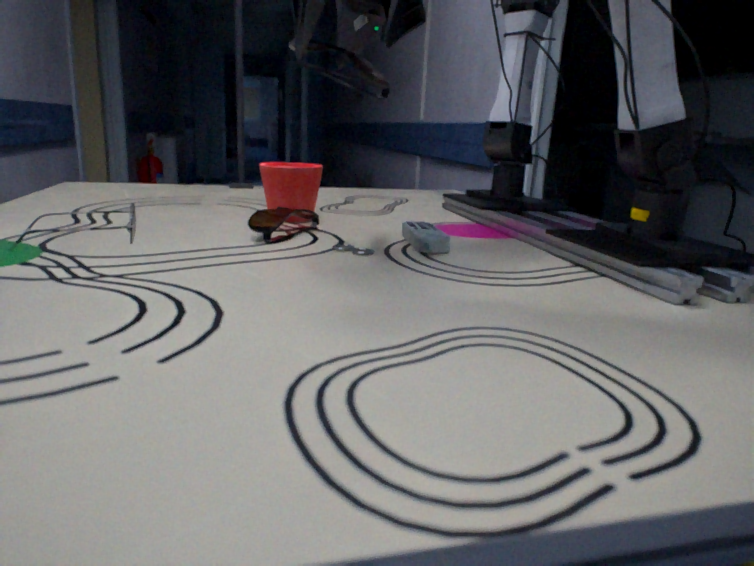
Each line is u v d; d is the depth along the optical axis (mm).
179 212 980
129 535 218
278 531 224
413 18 745
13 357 370
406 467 271
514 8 996
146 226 839
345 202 1216
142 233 787
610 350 435
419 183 2608
